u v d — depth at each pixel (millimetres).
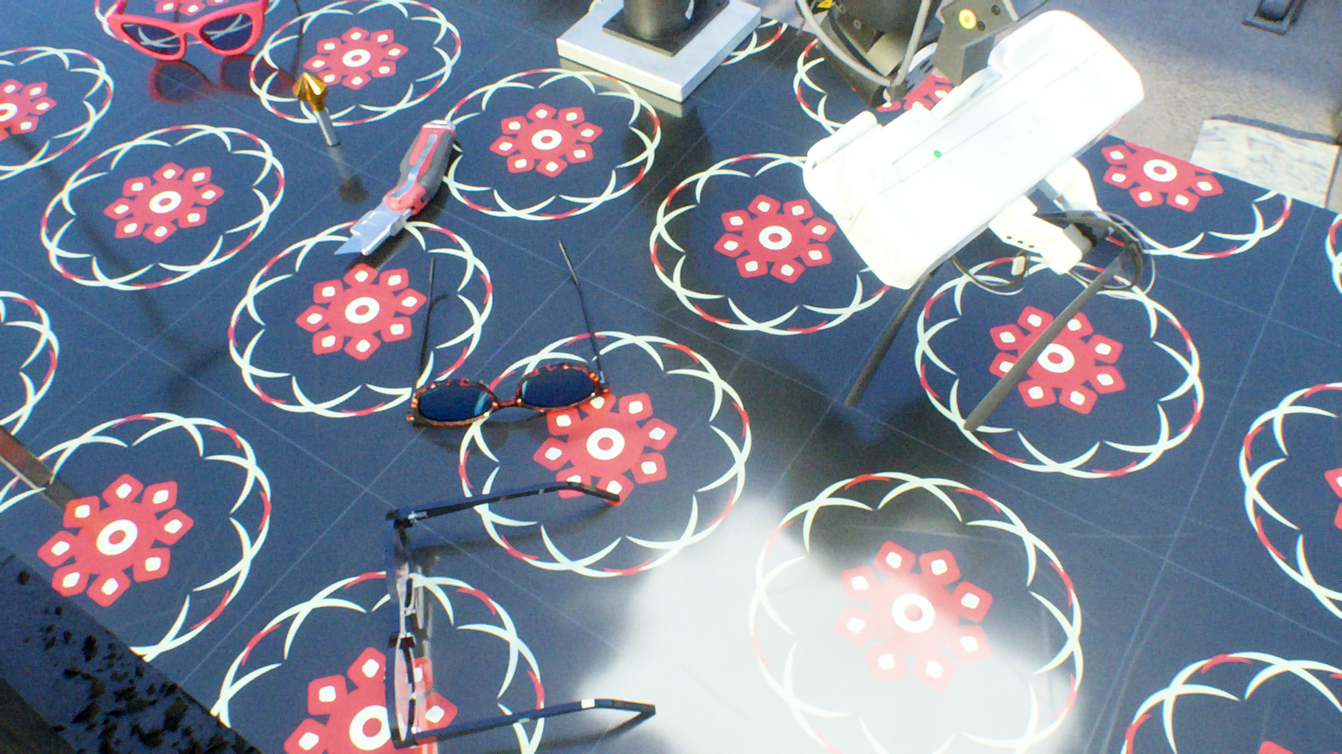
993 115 543
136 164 865
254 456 682
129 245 806
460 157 854
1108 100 557
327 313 756
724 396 697
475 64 929
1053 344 713
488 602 613
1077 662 577
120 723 1370
